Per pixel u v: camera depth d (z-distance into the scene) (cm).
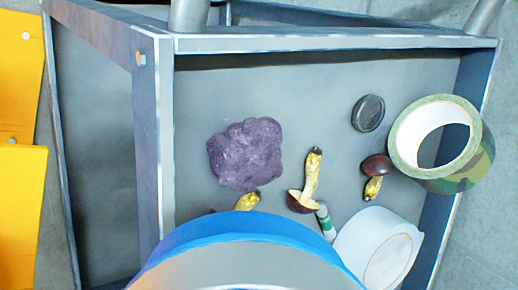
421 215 56.8
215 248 9.4
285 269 8.6
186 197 34.3
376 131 44.7
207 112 32.3
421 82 45.9
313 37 29.8
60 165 86.2
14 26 89.1
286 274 8.4
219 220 14.0
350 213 47.8
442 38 38.1
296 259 9.1
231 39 26.3
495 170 52.0
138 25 27.6
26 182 37.1
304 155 40.1
